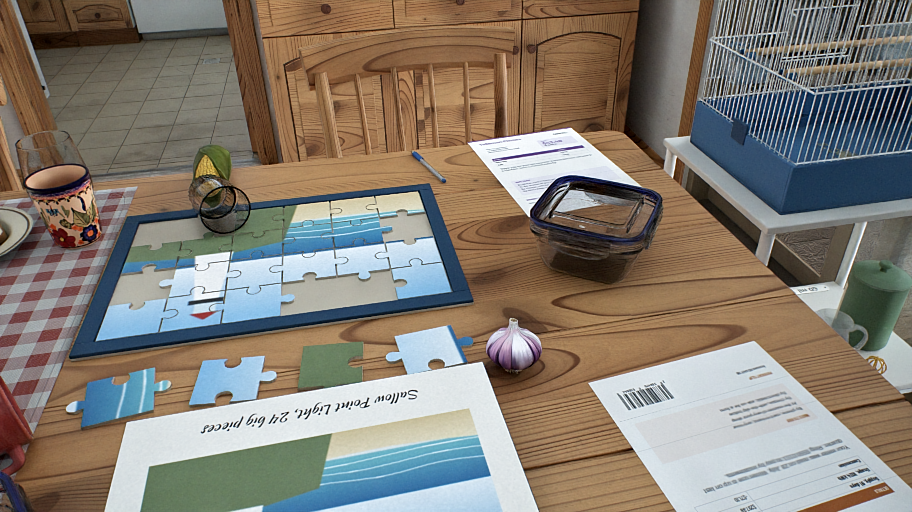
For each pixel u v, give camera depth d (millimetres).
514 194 1078
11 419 610
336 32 2287
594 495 600
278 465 578
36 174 937
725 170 1214
